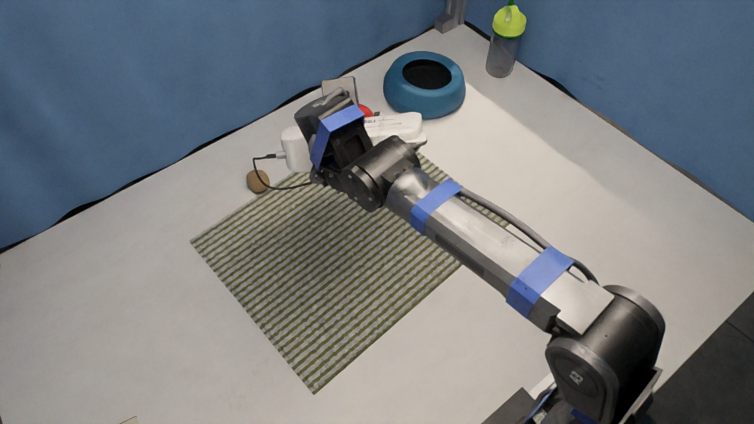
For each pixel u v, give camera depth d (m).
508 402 0.792
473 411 0.830
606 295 0.423
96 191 1.078
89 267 1.002
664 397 1.643
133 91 0.976
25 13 0.779
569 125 1.186
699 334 0.894
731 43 0.886
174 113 1.076
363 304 0.938
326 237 1.023
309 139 0.583
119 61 0.922
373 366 0.876
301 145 0.674
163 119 1.063
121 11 0.871
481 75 1.292
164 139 1.094
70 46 0.849
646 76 1.059
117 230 1.050
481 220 0.484
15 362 0.896
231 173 1.129
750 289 0.940
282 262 0.993
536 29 1.220
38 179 0.988
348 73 1.309
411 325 0.917
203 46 1.007
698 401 1.634
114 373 0.881
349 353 0.886
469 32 1.392
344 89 0.621
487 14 1.345
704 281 0.951
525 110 1.217
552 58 1.240
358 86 1.280
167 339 0.913
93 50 0.878
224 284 0.969
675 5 0.936
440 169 1.115
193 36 0.980
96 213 1.076
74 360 0.896
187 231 1.045
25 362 0.896
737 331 1.762
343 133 0.563
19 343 0.916
